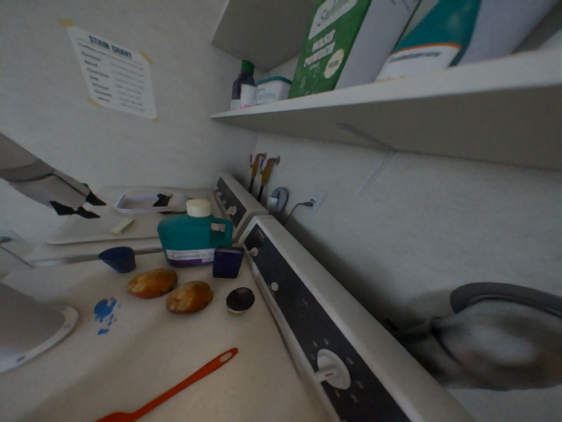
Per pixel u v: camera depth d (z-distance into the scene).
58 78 0.582
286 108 0.252
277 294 0.412
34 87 0.574
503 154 0.190
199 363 0.294
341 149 0.469
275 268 0.437
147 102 0.719
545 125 0.108
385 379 0.217
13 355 0.239
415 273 0.341
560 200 0.202
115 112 0.700
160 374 0.270
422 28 0.163
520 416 0.243
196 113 0.821
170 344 0.309
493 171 0.243
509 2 0.158
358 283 0.463
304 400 0.283
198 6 0.597
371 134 0.264
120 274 0.413
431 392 0.213
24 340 0.239
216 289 0.440
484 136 0.152
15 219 0.820
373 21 0.227
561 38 0.115
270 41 0.551
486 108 0.106
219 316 0.378
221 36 0.596
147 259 0.476
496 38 0.173
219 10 0.623
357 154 0.428
